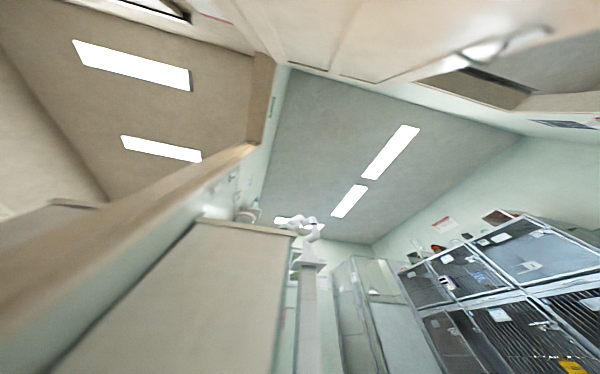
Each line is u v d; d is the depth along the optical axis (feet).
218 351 1.364
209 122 7.541
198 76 6.298
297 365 1.970
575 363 3.628
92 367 1.151
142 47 5.756
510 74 5.896
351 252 13.629
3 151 6.705
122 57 5.818
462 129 7.329
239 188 4.650
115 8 4.415
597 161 5.430
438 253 7.530
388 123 7.268
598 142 5.170
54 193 8.684
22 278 0.961
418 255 8.504
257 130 4.930
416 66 2.302
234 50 5.599
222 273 1.945
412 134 7.377
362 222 12.539
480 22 1.192
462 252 6.966
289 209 11.768
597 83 5.981
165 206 1.789
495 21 1.152
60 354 1.195
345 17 1.557
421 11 1.265
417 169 8.929
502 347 4.891
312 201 11.074
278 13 1.752
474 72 3.966
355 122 7.291
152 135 8.107
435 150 8.097
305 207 11.544
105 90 6.765
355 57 2.480
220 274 1.929
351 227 13.067
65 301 1.097
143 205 1.689
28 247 1.136
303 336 2.232
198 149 8.568
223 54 5.806
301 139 7.957
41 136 7.551
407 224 11.922
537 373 4.486
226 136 7.995
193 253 2.084
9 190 7.204
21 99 6.686
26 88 6.709
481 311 5.847
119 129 7.950
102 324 1.347
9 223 1.957
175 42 5.629
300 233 13.988
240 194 4.716
